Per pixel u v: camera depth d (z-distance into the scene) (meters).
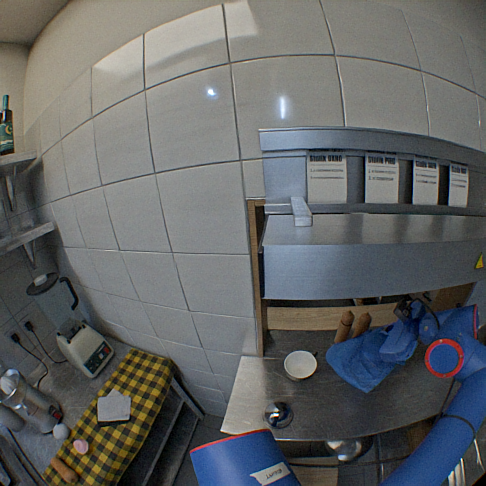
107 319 0.739
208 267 0.463
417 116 0.227
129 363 0.660
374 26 0.171
